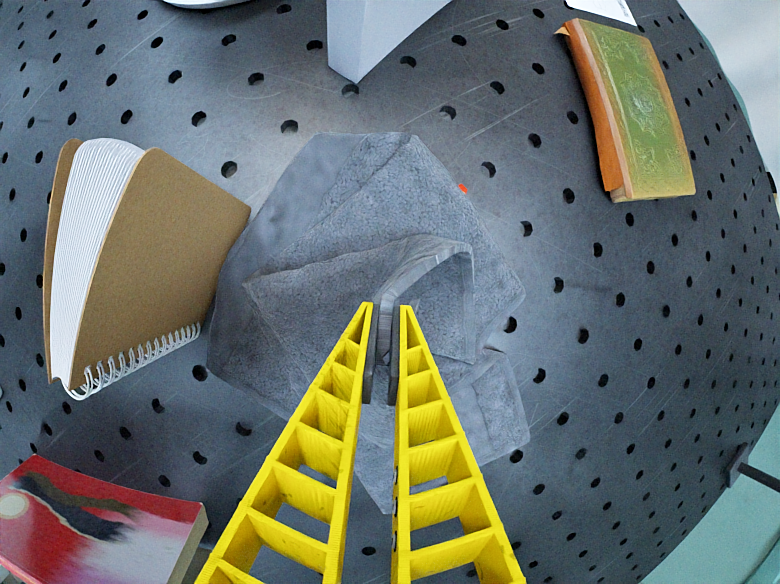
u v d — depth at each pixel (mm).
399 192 198
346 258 188
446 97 236
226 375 217
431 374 78
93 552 128
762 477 271
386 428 159
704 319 292
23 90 169
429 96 234
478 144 241
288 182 211
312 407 67
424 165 200
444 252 139
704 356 296
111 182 84
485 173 256
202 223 153
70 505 160
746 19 199
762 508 672
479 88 239
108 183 84
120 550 143
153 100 202
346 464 53
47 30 164
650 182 237
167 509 205
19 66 162
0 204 176
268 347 221
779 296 336
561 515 277
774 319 331
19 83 166
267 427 231
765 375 335
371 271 188
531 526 272
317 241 213
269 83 216
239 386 221
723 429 319
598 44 224
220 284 206
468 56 236
